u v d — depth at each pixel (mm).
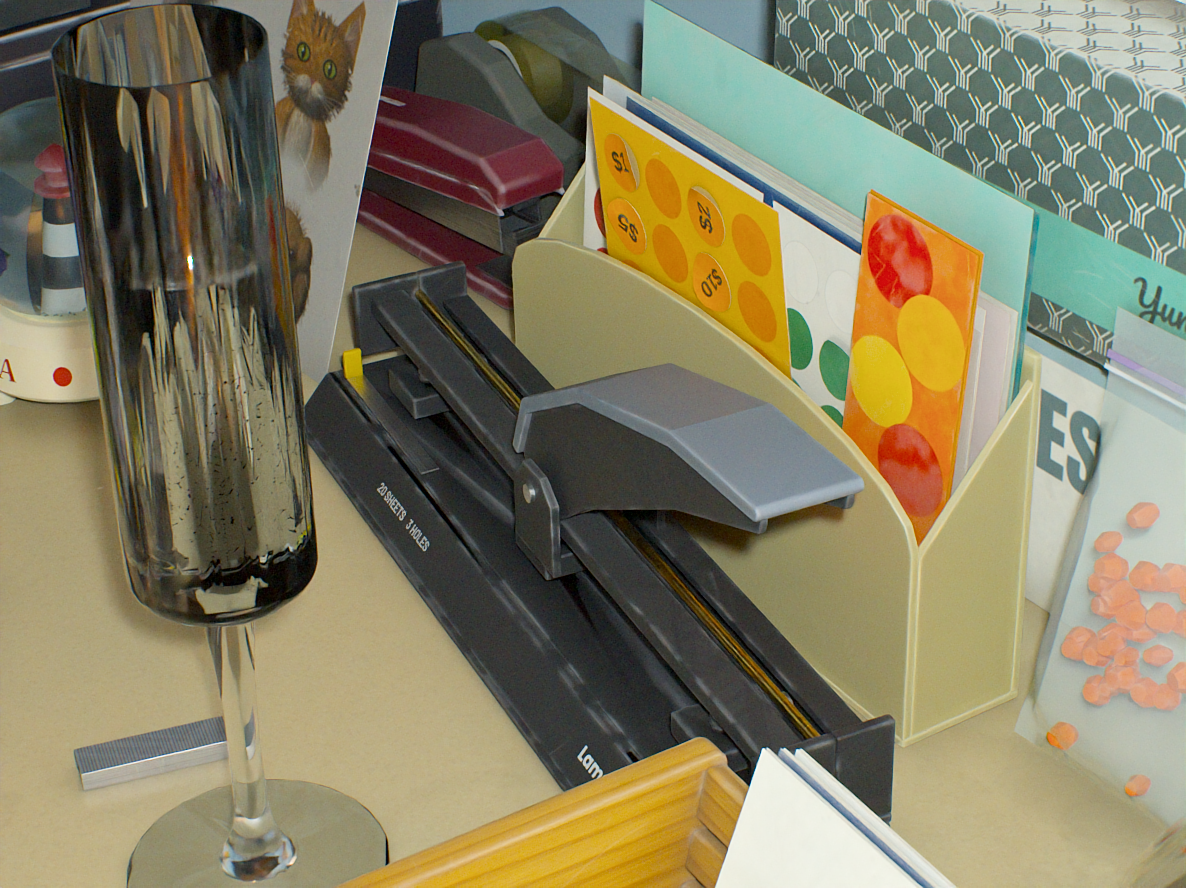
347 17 919
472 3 1173
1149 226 693
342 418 900
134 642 814
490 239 989
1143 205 692
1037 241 730
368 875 576
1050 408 782
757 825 582
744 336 771
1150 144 682
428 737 769
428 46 1082
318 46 934
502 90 1048
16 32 1011
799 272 778
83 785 750
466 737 769
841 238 758
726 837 604
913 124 758
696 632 731
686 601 751
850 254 753
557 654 772
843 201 770
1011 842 722
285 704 785
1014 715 771
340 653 806
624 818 601
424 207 1022
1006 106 723
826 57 780
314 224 943
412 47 1128
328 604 829
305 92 942
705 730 718
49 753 767
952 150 748
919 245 717
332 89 929
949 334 715
